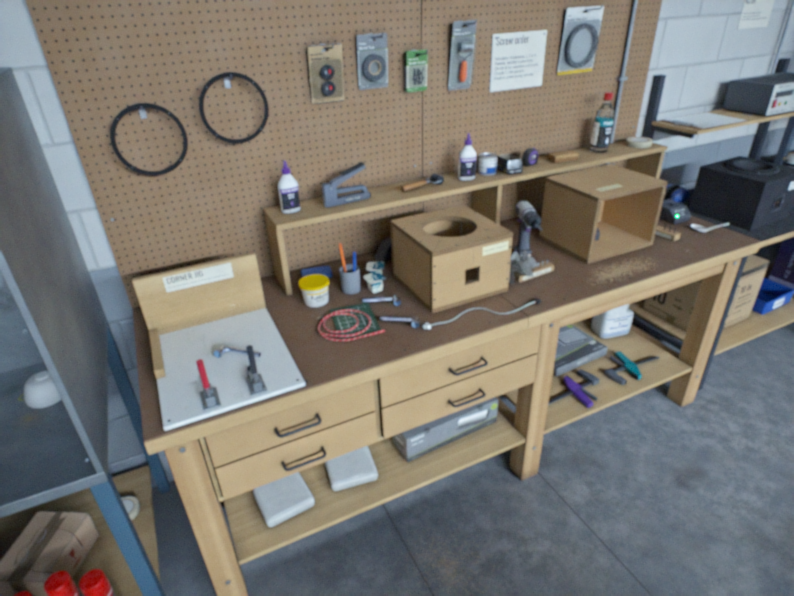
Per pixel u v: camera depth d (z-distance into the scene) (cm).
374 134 189.5
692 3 229.6
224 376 143.2
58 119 148.2
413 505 207.4
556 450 229.3
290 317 170.6
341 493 184.6
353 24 169.4
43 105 145.3
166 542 197.2
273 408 137.4
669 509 201.6
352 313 170.6
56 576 147.2
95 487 117.7
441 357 159.1
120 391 188.1
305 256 199.4
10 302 143.0
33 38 138.0
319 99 174.5
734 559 183.3
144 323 170.7
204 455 144.7
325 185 176.9
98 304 169.6
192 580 183.9
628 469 218.9
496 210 207.2
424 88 187.2
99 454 117.2
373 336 159.3
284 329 164.5
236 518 177.3
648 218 204.3
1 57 136.9
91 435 114.8
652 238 205.7
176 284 157.0
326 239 200.1
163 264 177.2
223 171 172.1
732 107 255.3
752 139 291.3
